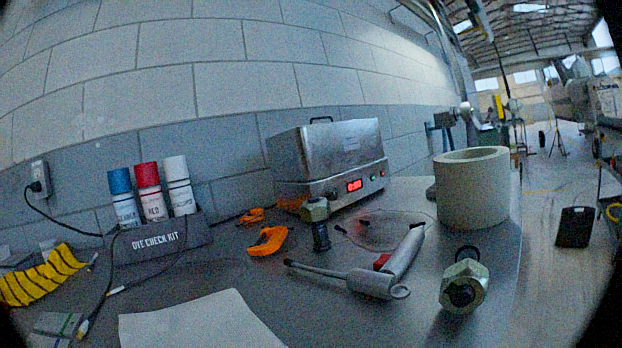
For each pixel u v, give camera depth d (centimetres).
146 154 51.4
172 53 56.2
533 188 149.1
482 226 20.8
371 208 44.0
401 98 127.7
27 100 21.8
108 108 44.3
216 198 62.6
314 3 92.9
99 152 42.5
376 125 54.3
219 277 25.9
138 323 12.2
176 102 57.2
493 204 19.9
